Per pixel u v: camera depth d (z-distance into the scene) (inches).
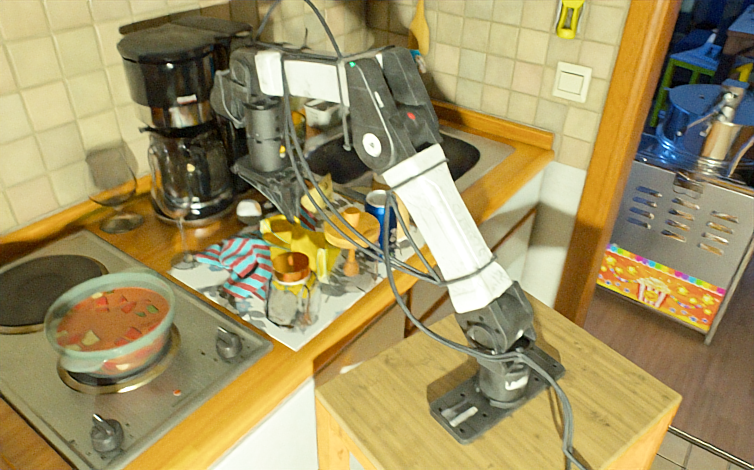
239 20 49.24
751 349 82.37
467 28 56.51
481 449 27.50
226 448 28.74
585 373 31.66
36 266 38.34
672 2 46.32
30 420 28.62
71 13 38.02
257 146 34.09
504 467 26.74
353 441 28.35
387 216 27.25
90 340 30.36
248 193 46.82
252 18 50.30
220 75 33.63
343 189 48.72
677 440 69.32
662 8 45.65
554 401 30.00
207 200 41.70
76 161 41.98
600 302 90.09
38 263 38.61
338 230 27.77
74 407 29.45
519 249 60.83
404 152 25.91
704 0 161.84
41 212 41.15
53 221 41.28
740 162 73.74
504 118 58.37
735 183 71.71
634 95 49.72
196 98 38.70
